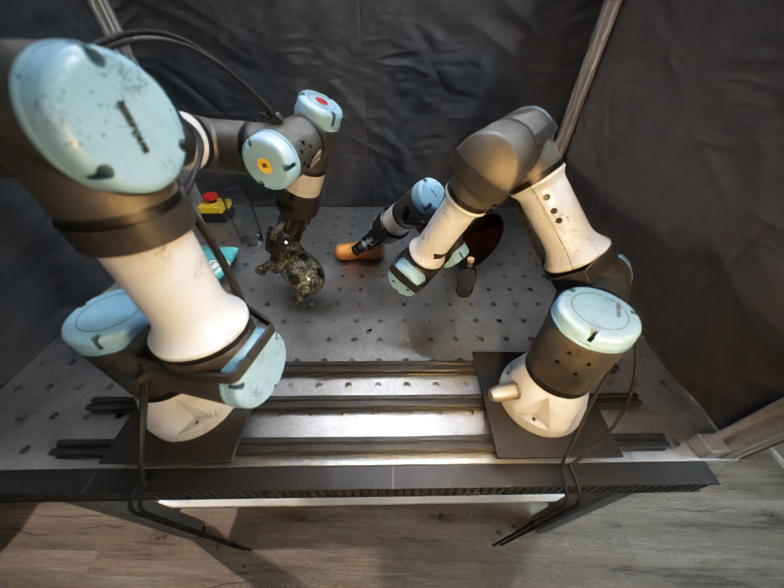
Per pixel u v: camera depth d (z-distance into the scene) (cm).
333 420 46.6
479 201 33.8
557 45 72.4
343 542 93.6
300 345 57.3
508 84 77.8
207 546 92.4
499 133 28.8
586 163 77.4
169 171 19.1
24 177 16.1
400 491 41.4
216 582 86.5
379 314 63.8
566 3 67.3
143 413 29.8
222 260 30.0
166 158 18.8
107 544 92.4
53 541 92.8
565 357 34.2
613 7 66.1
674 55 53.5
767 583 88.0
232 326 28.4
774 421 37.3
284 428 45.6
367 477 41.1
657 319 57.1
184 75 75.5
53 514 97.8
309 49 72.4
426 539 94.4
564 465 42.5
